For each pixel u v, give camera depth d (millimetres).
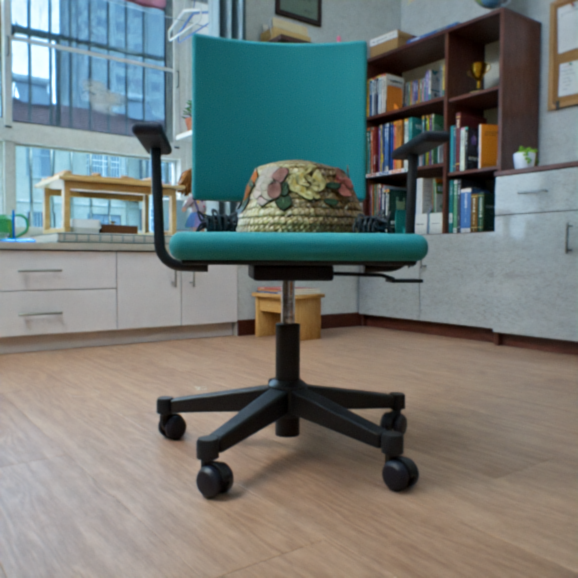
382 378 1931
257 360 2264
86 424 1379
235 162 1370
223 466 963
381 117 3328
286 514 897
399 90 3331
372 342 2772
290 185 1083
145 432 1318
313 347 2606
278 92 1384
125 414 1469
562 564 753
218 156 1355
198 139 1333
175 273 2725
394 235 1007
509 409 1536
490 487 1008
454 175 2934
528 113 2806
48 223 2785
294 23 3125
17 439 1262
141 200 3068
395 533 837
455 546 799
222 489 973
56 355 2358
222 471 954
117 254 2606
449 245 2911
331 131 1384
